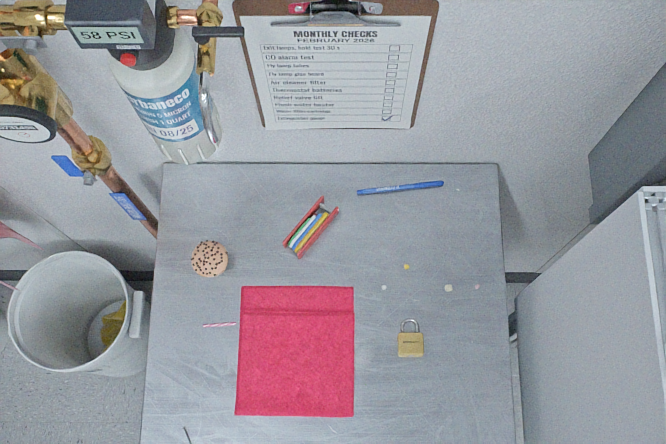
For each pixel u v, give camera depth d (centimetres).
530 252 174.8
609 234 80.3
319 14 74.5
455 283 112.6
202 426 106.4
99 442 192.3
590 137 109.4
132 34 60.0
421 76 90.1
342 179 118.2
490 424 106.0
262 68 88.3
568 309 95.0
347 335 109.5
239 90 95.6
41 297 170.7
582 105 99.1
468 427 105.9
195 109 79.0
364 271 113.4
